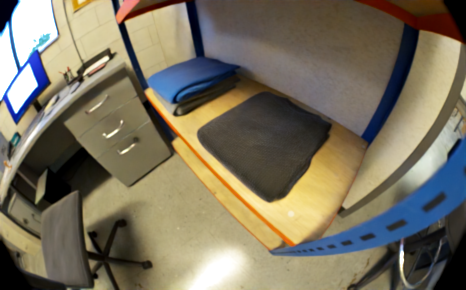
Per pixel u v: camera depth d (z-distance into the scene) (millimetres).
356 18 225
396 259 293
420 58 132
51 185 628
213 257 637
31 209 394
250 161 329
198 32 741
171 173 997
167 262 614
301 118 434
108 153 704
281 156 327
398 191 648
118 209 821
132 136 777
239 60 667
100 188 931
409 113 227
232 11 504
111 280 416
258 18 451
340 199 293
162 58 1360
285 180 293
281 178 295
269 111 458
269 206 313
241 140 369
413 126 226
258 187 301
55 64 600
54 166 908
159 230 740
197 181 944
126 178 870
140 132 804
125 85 613
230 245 677
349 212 602
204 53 830
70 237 280
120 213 802
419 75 157
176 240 703
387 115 278
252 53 584
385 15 154
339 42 308
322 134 385
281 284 503
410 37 127
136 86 1328
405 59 173
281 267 567
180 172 997
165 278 548
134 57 606
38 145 565
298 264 560
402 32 142
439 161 593
